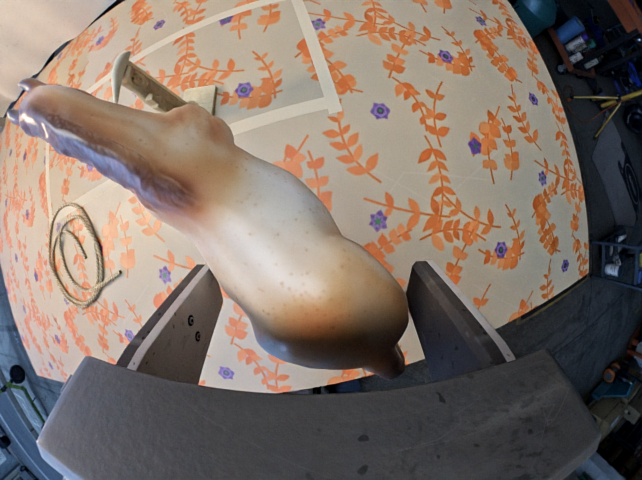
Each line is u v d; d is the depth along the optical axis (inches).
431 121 11.32
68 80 11.01
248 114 11.36
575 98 39.80
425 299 3.11
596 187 41.49
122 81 5.93
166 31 10.92
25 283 12.23
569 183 11.40
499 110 11.19
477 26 10.76
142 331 2.05
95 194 11.65
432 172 11.50
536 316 43.85
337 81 11.22
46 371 12.91
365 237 11.73
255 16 10.91
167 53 11.05
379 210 11.64
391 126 11.37
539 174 11.41
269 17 10.92
